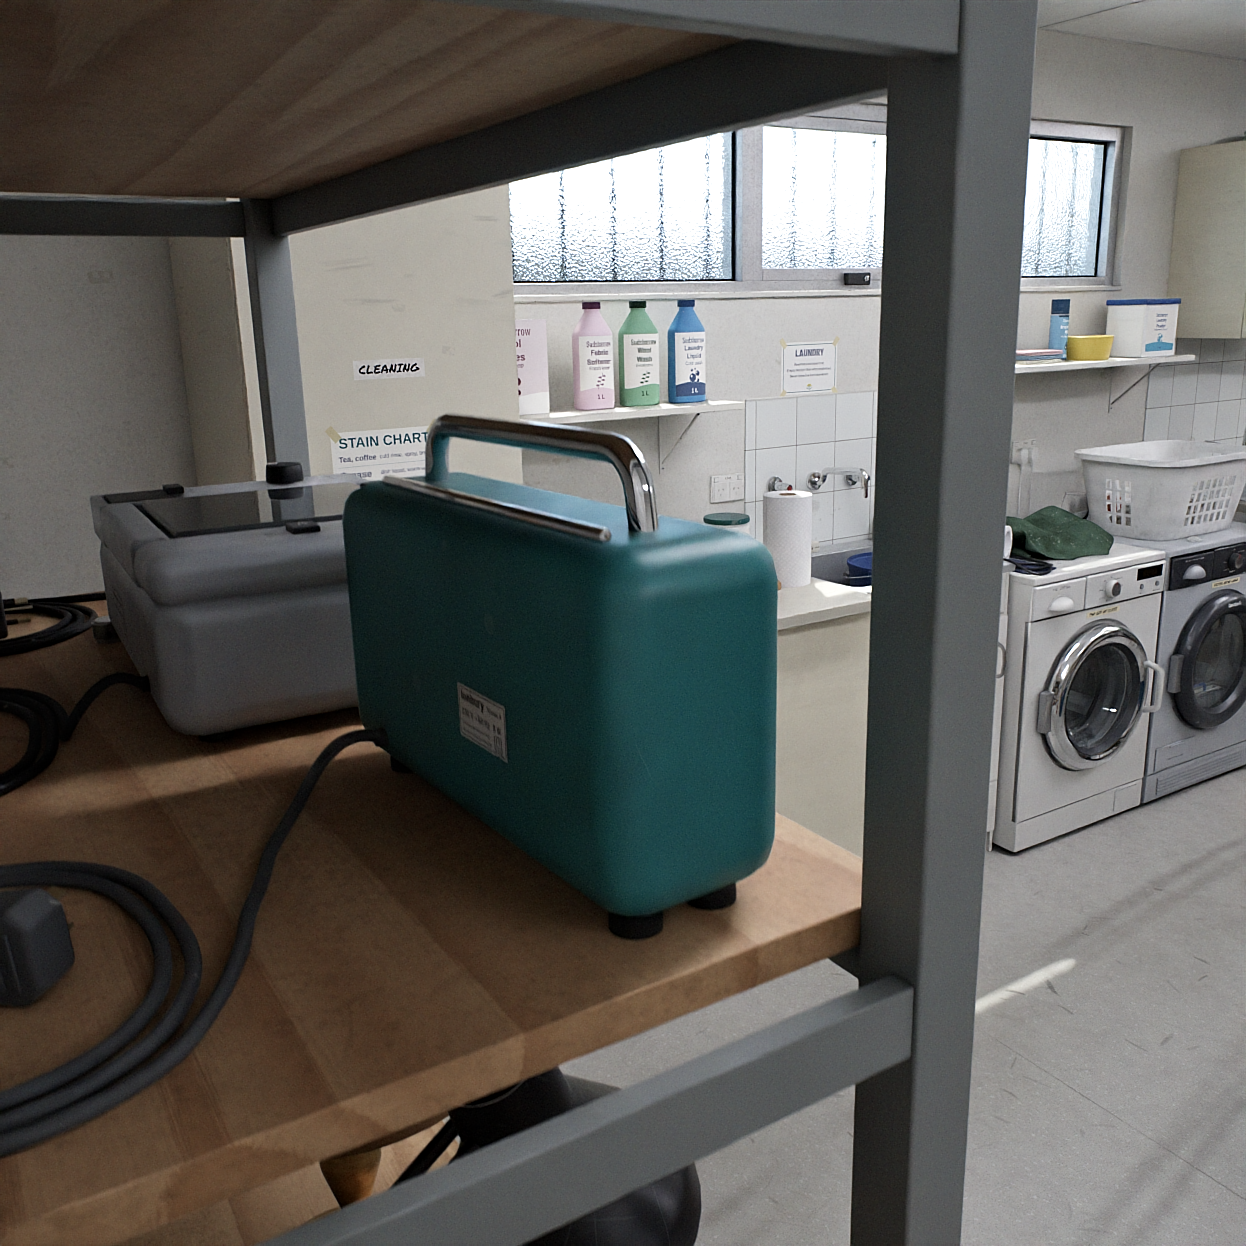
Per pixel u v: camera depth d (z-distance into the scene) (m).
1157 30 3.607
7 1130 0.344
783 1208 2.102
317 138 0.705
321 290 2.061
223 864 0.515
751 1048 0.408
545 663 0.430
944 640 0.407
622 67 0.521
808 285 3.314
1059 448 3.998
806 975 2.831
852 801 2.951
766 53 0.460
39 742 0.658
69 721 0.657
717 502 3.266
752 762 0.439
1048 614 3.232
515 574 0.441
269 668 0.650
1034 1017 2.643
